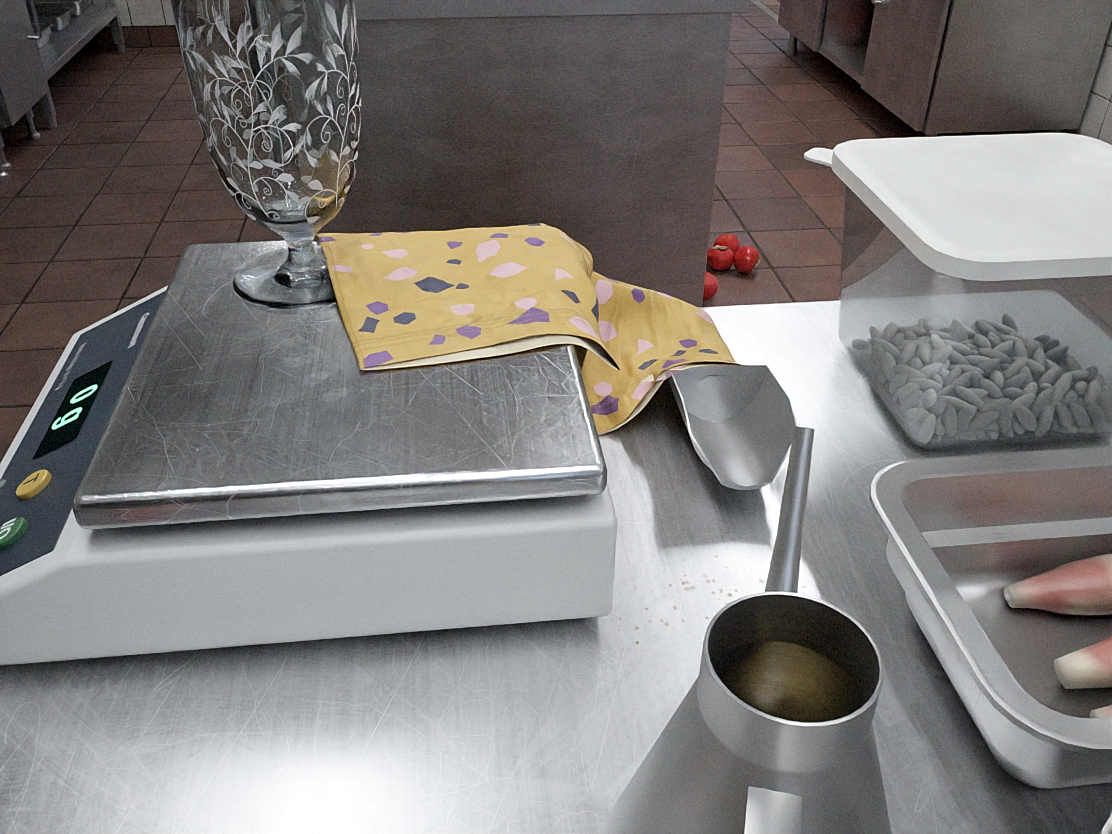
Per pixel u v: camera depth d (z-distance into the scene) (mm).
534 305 522
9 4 3312
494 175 1709
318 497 403
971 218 524
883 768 398
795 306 723
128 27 4655
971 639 369
